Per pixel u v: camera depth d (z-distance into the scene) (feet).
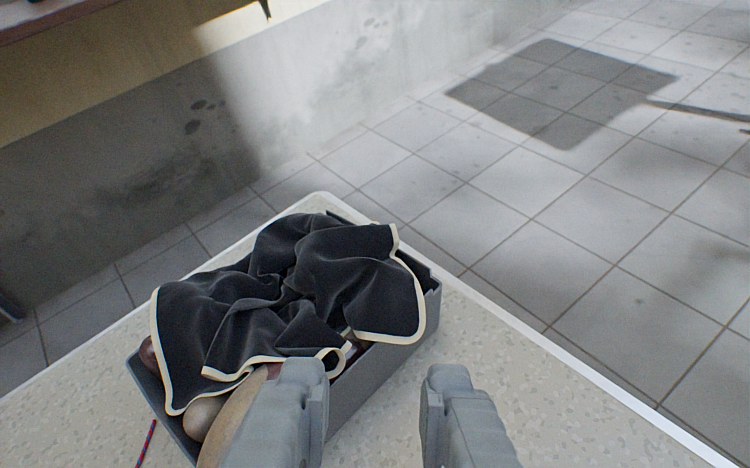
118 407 1.530
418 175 5.953
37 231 5.101
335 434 1.336
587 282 4.359
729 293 4.019
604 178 5.300
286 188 6.270
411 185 5.837
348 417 1.348
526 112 6.513
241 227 5.858
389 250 1.409
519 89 6.972
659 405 3.482
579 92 6.626
